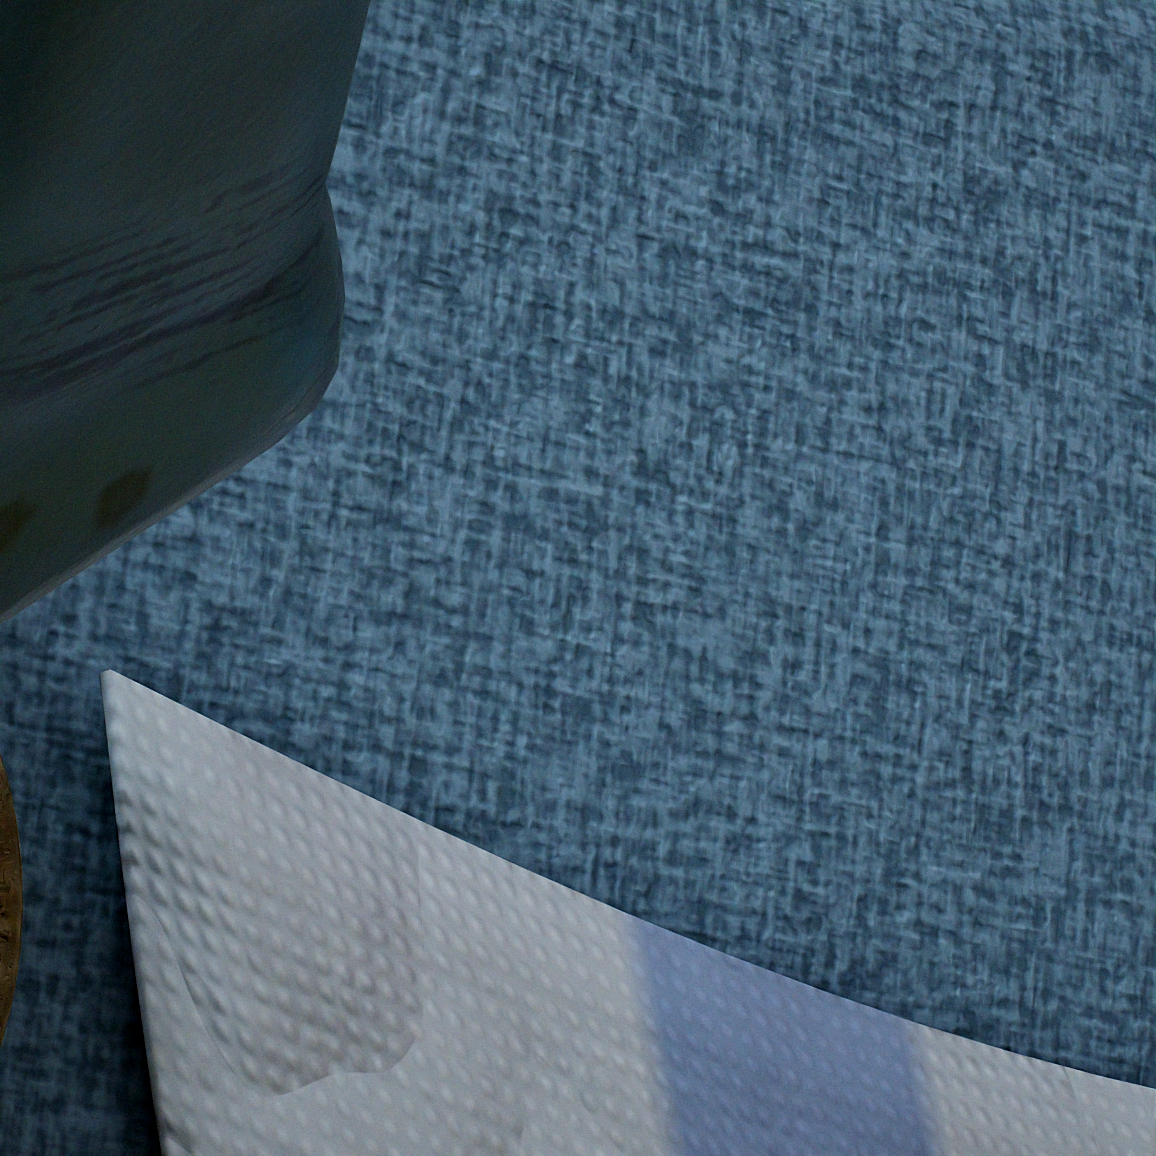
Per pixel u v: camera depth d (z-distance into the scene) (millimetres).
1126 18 205
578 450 182
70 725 167
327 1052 167
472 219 181
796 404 189
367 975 168
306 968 167
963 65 198
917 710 189
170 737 165
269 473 173
